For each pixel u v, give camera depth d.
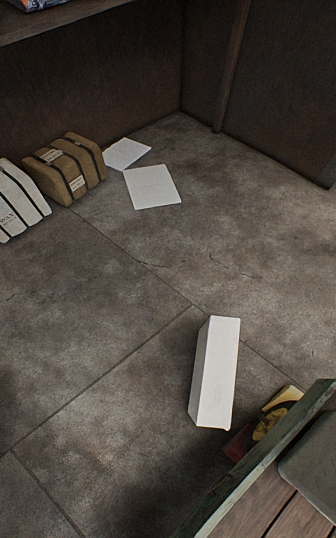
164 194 1.589
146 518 0.956
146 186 1.617
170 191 1.599
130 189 1.605
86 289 1.344
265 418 0.982
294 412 0.797
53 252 1.425
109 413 1.112
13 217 1.324
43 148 1.360
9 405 1.110
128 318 1.288
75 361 1.199
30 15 0.754
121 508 0.967
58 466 1.020
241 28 1.237
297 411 0.788
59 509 0.963
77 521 0.948
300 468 0.618
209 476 1.017
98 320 1.281
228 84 1.493
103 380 1.169
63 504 0.968
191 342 1.248
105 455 1.042
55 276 1.369
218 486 0.731
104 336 1.250
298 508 0.672
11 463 1.019
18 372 1.170
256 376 1.188
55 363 1.192
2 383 1.147
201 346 1.064
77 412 1.109
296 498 0.681
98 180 1.570
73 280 1.362
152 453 1.050
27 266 1.389
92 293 1.336
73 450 1.046
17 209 1.306
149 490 0.993
